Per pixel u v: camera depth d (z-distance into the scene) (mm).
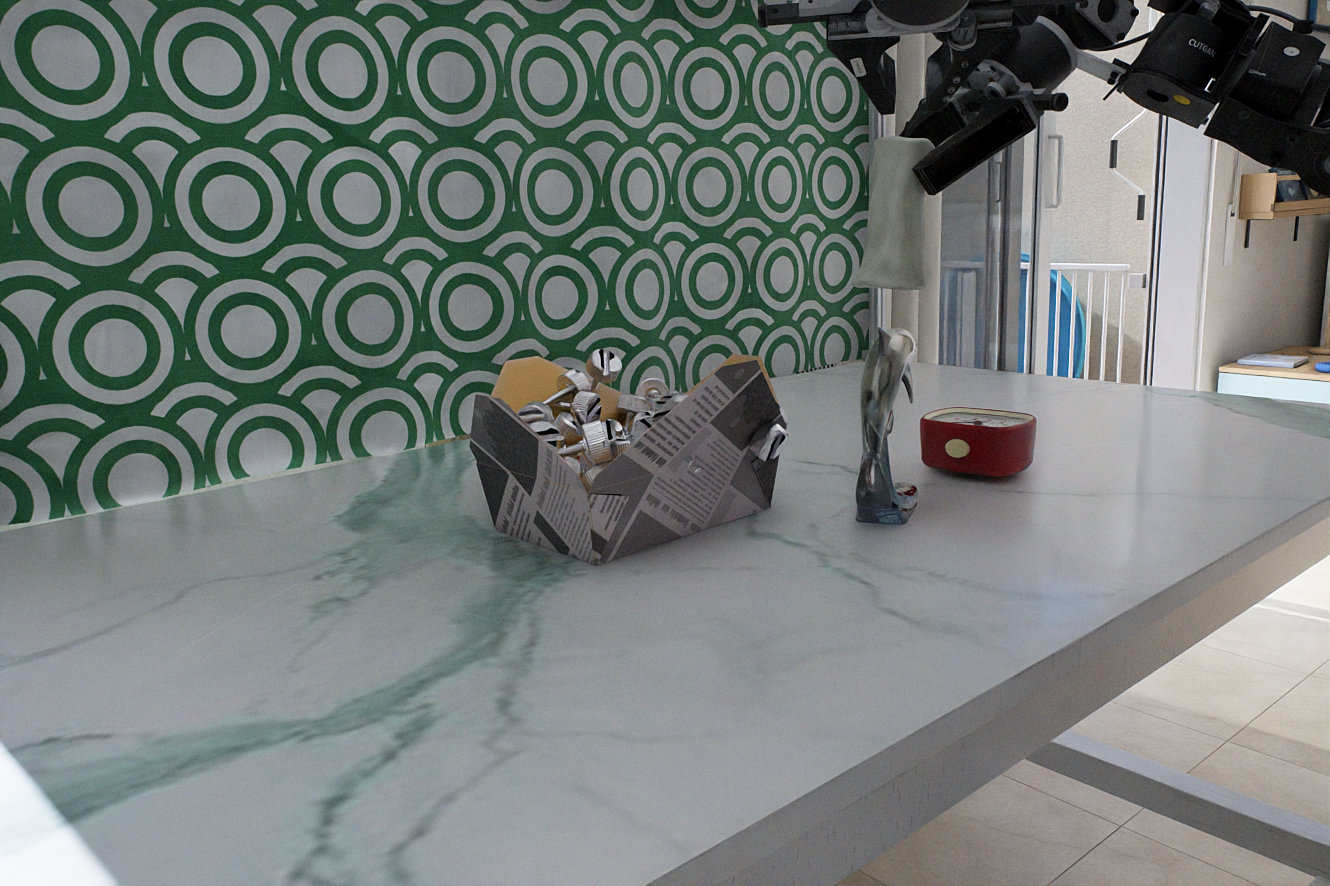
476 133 1243
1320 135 747
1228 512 862
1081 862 1640
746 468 893
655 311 1453
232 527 948
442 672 627
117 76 994
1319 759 1899
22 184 946
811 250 1645
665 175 1448
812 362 1687
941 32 593
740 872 475
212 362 1093
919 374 1587
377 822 475
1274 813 1363
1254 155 786
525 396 965
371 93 1154
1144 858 1643
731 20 1465
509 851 449
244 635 697
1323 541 932
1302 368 3417
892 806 548
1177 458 1037
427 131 1212
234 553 873
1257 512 858
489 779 506
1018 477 995
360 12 1133
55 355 981
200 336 1080
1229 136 786
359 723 569
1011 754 622
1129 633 679
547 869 435
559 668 625
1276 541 828
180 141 1044
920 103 891
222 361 1100
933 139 848
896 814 551
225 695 610
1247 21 769
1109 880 1595
